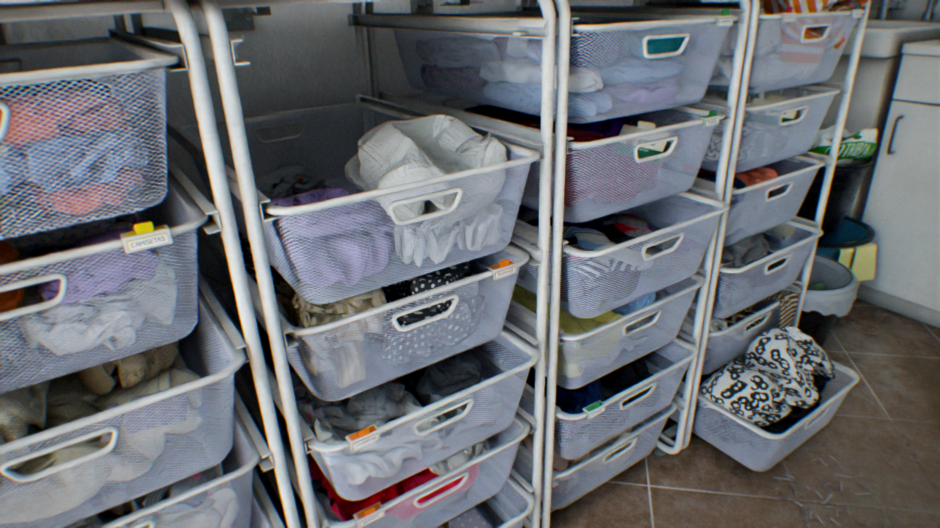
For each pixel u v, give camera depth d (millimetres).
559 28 766
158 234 568
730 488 1311
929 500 1254
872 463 1361
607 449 1182
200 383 615
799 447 1419
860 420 1498
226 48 546
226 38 544
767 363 1335
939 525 1193
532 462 1147
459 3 1321
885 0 2107
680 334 1249
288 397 712
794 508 1252
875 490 1287
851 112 1853
